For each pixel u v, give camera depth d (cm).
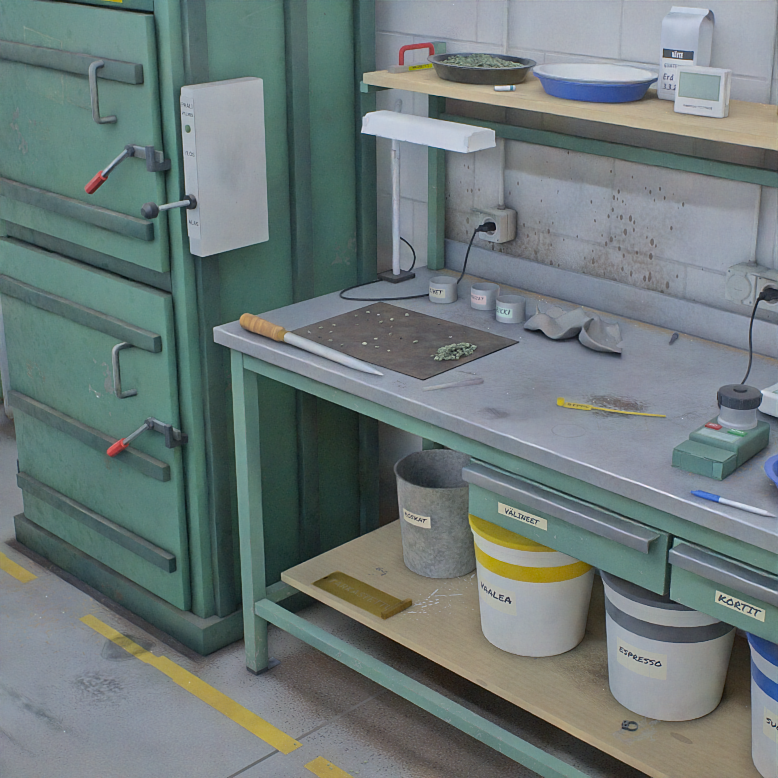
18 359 368.2
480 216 326.7
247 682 329.8
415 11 332.1
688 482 229.4
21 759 302.8
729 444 232.8
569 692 286.4
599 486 235.6
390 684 296.1
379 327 301.6
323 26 319.3
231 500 337.2
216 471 327.9
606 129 301.6
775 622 220.6
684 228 293.9
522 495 248.5
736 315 287.3
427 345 290.8
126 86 301.3
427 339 294.2
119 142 308.7
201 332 315.5
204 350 316.5
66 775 297.5
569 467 239.3
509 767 299.3
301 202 325.0
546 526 251.0
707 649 269.9
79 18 307.3
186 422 324.0
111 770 299.0
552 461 241.7
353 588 326.5
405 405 265.1
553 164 314.4
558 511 243.3
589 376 274.5
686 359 283.1
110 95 306.5
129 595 358.4
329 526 364.3
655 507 228.1
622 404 260.8
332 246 339.1
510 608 294.8
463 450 261.1
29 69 327.3
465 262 321.4
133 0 296.2
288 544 355.2
